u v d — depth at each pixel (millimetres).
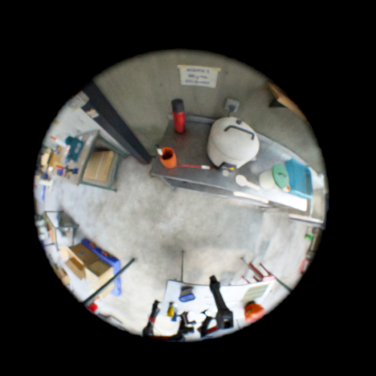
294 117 237
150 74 278
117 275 856
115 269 1228
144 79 310
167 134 657
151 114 638
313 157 361
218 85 309
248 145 355
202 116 591
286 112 250
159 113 623
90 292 669
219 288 461
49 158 627
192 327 263
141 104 525
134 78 292
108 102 444
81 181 806
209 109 509
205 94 395
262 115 382
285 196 534
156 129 843
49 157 619
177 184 1121
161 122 734
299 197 513
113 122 603
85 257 1047
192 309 563
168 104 524
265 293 500
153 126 799
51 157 673
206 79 288
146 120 716
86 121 620
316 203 542
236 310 508
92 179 1382
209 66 205
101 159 1281
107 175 1353
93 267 951
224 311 250
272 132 466
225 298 556
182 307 575
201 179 602
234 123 371
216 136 390
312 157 371
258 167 579
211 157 538
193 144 632
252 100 318
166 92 419
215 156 489
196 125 649
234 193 1049
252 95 286
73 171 707
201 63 196
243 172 585
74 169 708
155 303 548
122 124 716
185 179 610
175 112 449
